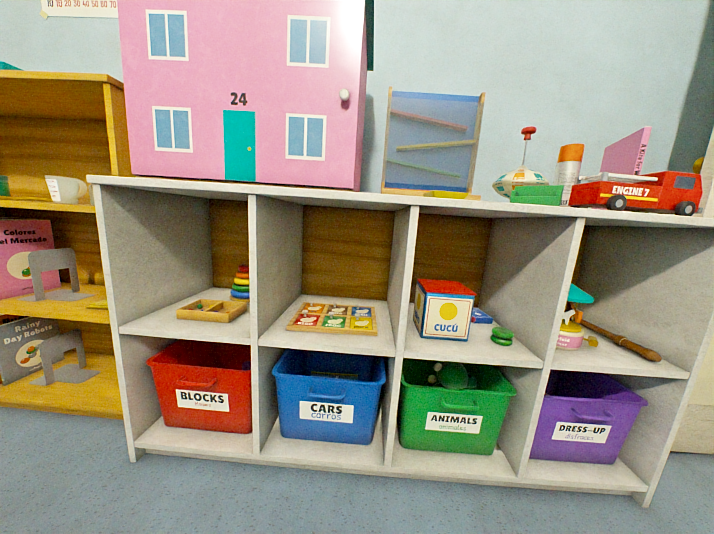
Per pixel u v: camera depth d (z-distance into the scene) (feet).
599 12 2.553
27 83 2.008
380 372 2.334
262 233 1.889
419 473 2.134
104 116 2.696
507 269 2.507
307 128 1.811
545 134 2.791
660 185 1.782
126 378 2.071
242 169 1.880
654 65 2.624
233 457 2.282
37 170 2.970
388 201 1.687
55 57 2.808
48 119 2.855
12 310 2.342
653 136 2.754
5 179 2.531
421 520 1.940
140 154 1.884
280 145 1.839
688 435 2.629
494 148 2.837
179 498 1.965
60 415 2.631
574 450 2.239
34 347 2.917
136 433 2.200
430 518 1.957
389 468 2.135
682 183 1.766
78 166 2.945
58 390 2.692
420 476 2.250
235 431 2.330
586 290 2.863
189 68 1.761
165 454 2.304
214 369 2.155
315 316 2.370
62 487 1.965
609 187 1.753
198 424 2.327
